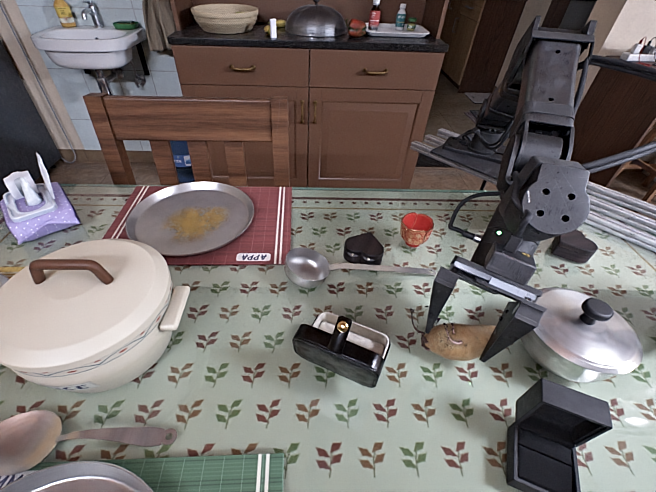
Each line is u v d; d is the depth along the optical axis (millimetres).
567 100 438
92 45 1587
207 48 1530
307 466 388
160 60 1944
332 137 1832
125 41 1645
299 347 414
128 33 1702
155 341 421
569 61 462
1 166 1855
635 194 2264
